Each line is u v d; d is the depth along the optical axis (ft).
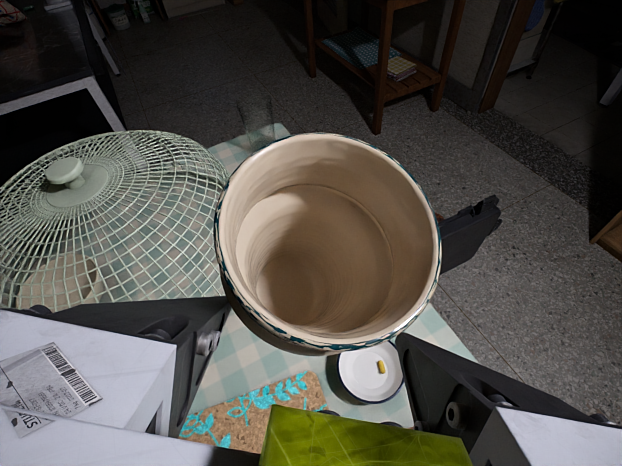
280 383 1.373
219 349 1.494
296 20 10.049
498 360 3.686
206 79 8.166
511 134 6.048
